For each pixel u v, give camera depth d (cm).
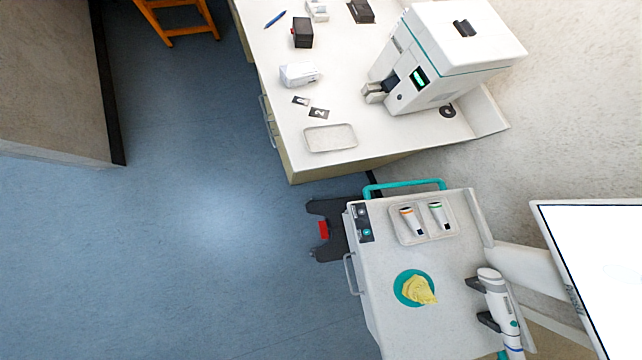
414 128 59.2
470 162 67.8
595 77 38.1
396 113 56.3
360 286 51.5
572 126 42.9
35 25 97.9
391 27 69.1
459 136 60.9
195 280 115.5
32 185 116.0
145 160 128.8
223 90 150.2
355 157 53.8
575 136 42.9
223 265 119.6
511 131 53.8
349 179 146.2
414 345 41.1
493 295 40.9
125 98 137.5
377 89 57.0
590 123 40.4
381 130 57.3
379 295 42.7
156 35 154.1
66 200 116.5
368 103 57.8
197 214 124.9
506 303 39.9
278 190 136.4
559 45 41.1
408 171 101.4
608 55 36.0
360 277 50.3
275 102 54.6
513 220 60.5
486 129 58.0
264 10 62.7
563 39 40.3
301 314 118.8
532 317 63.0
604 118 38.6
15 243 107.8
